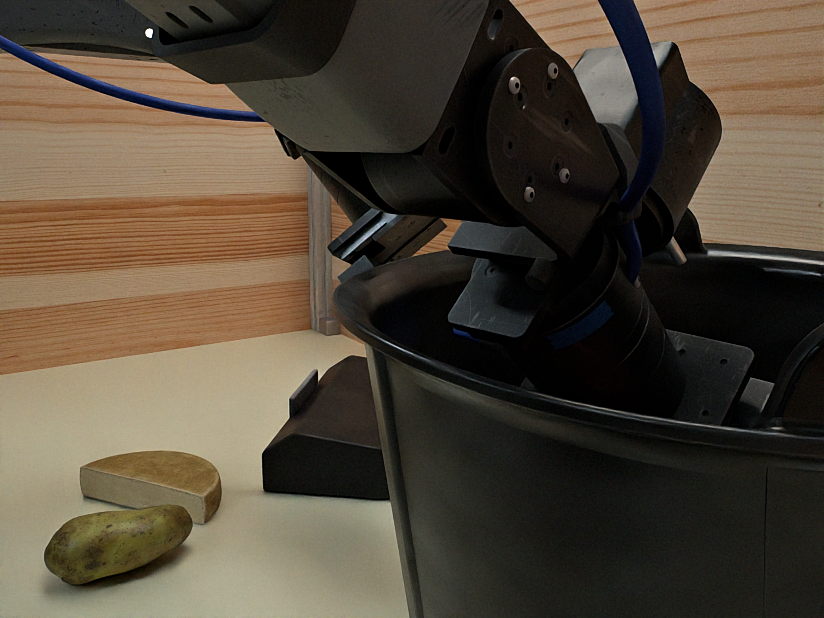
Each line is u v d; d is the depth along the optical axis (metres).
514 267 0.271
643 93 0.158
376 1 0.165
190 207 1.103
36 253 0.994
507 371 0.407
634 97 0.270
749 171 0.588
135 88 1.026
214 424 0.829
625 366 0.281
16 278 0.986
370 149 0.197
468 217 0.219
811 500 0.152
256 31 0.152
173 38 0.195
